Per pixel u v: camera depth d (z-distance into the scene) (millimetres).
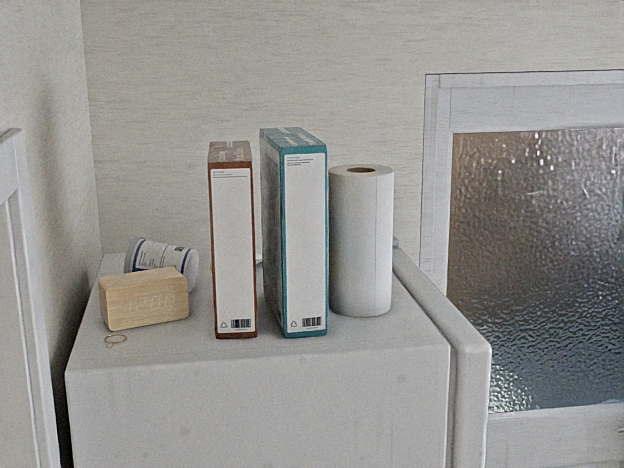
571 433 2427
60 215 1288
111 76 1720
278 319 1201
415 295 1362
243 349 1129
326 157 1098
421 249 1934
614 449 2466
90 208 1670
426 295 1344
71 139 1452
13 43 1001
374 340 1154
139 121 1755
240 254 1129
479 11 1793
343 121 1819
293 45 1756
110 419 1093
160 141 1774
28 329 971
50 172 1217
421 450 1177
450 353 1159
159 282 1209
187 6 1702
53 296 1188
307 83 1784
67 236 1348
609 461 2479
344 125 1822
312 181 1102
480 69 1830
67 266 1332
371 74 1798
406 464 1180
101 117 1741
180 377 1090
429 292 1358
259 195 1840
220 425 1119
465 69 1825
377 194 1189
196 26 1716
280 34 1745
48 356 1125
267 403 1119
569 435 2428
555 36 1834
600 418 2427
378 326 1205
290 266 1130
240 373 1101
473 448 1188
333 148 1834
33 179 1083
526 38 1825
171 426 1109
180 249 1341
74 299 1389
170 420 1106
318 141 1122
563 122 2144
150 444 1112
